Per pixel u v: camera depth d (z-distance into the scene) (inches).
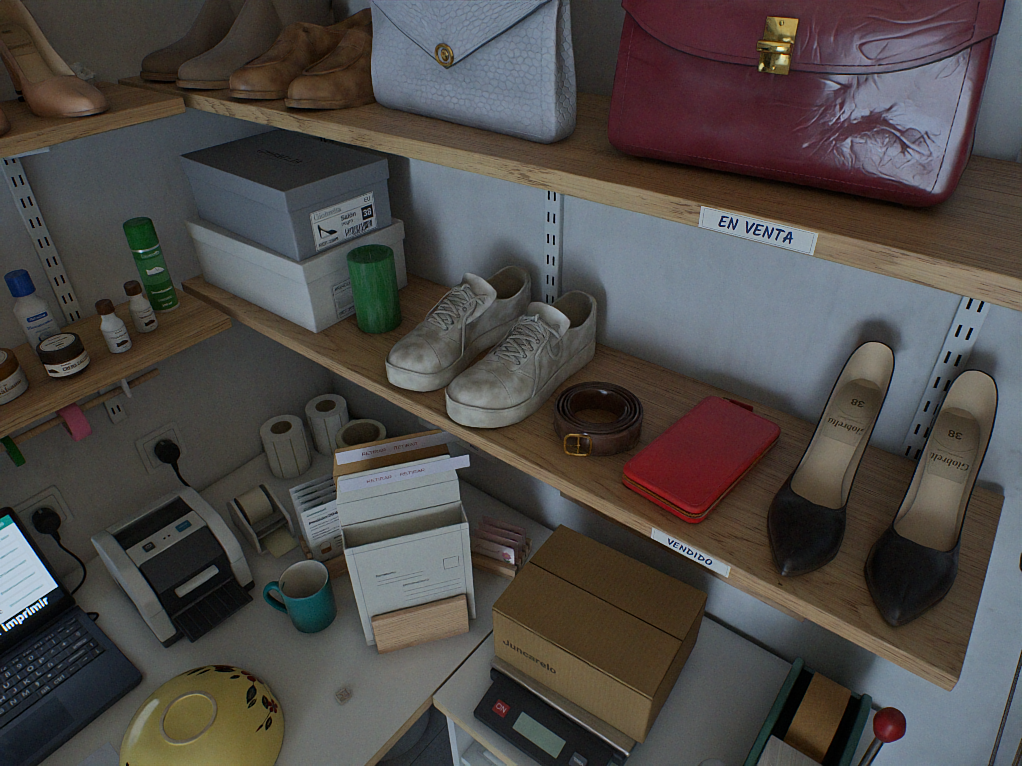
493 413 31.25
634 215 33.44
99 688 39.23
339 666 41.06
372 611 39.94
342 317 40.87
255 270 40.67
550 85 22.59
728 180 20.59
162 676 40.56
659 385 34.59
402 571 38.71
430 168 41.00
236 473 55.77
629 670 33.65
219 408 53.33
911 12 15.82
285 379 57.69
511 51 23.05
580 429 29.86
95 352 38.52
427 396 34.24
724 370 34.32
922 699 35.84
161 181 43.41
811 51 17.32
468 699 39.16
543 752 35.78
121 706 38.92
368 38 30.01
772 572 24.64
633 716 34.24
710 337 33.94
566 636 35.37
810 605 23.42
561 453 30.42
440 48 25.19
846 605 23.34
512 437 31.42
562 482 29.13
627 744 35.18
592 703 35.98
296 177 36.71
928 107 16.74
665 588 37.75
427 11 24.66
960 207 18.54
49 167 37.93
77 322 41.56
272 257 38.41
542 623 36.07
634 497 28.03
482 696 39.30
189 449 52.40
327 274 38.76
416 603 40.67
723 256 31.40
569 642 35.08
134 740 34.67
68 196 39.29
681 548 26.24
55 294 40.31
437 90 26.47
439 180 40.99
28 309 36.68
